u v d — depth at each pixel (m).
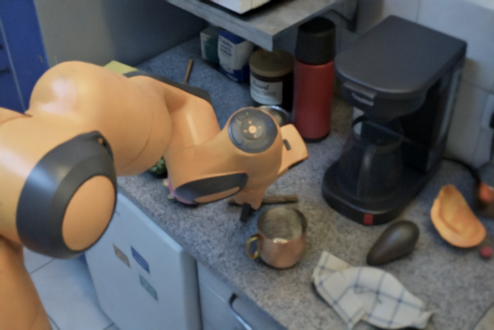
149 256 1.353
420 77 0.966
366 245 1.086
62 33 1.502
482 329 0.895
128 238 1.418
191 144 0.847
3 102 2.091
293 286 1.030
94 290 2.141
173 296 1.345
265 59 1.424
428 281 0.997
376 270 0.968
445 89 1.051
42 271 2.235
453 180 1.196
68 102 0.556
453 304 0.949
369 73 0.990
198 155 0.833
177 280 1.276
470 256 1.028
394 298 0.925
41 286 2.174
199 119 0.865
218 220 1.183
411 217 1.128
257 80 1.415
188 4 1.182
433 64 0.995
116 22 1.600
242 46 1.517
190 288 1.290
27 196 0.462
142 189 1.279
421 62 1.003
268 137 0.803
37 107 0.565
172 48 1.760
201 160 0.829
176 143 0.856
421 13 1.175
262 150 0.798
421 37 1.072
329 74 1.245
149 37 1.701
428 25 1.173
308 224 1.148
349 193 1.146
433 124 1.104
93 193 0.480
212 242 1.137
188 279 1.268
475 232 1.024
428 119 1.108
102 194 0.489
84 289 2.148
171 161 0.858
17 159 0.482
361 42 1.076
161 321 1.510
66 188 0.463
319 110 1.293
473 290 0.965
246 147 0.799
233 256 1.103
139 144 0.620
